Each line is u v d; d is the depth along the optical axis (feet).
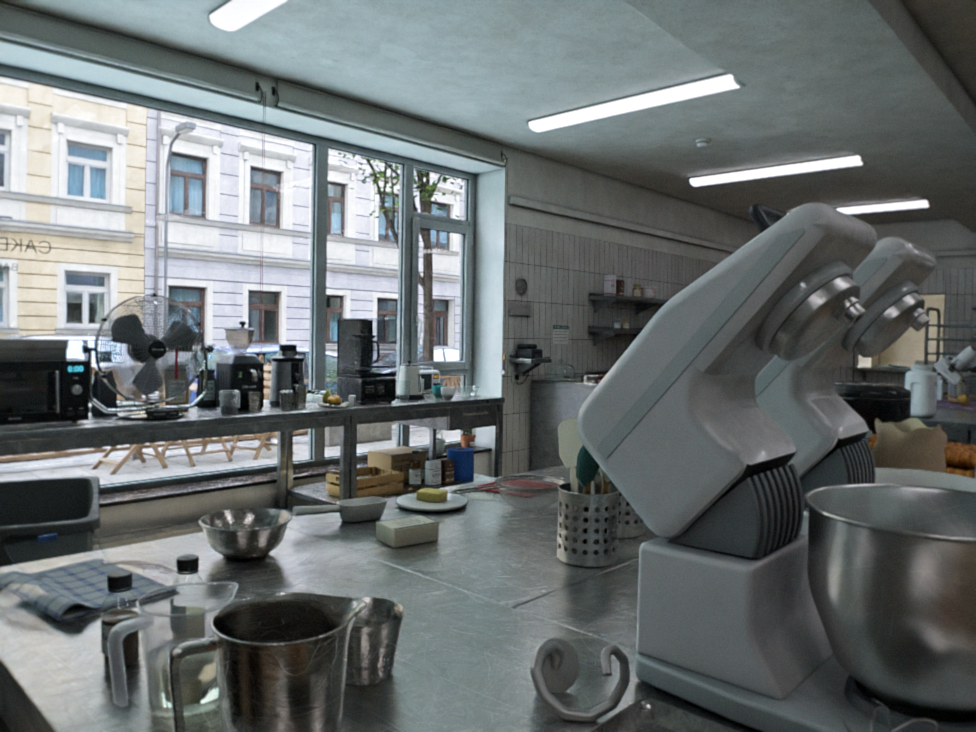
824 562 2.313
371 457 15.505
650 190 23.989
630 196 23.128
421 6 10.800
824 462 3.312
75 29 11.301
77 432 9.759
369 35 11.894
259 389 12.574
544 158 19.968
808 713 2.315
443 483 15.306
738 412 2.795
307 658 2.016
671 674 2.627
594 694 2.674
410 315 18.029
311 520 5.142
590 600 3.657
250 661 1.983
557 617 3.426
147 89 12.840
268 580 3.863
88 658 2.857
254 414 11.762
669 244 24.982
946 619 2.010
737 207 26.777
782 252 2.407
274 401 12.957
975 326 18.289
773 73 11.607
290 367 12.961
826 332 2.648
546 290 20.199
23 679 2.653
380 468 14.886
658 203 24.379
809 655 2.648
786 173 20.188
